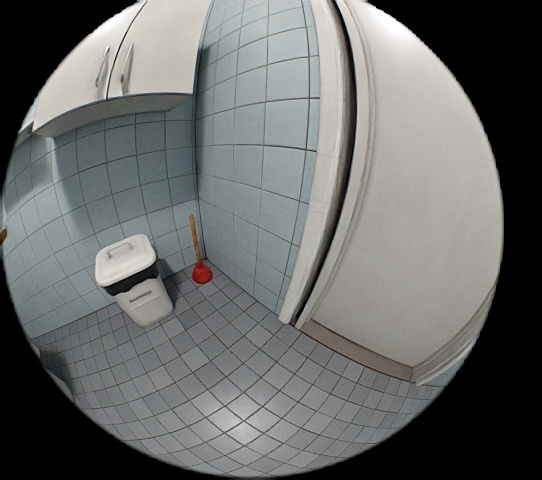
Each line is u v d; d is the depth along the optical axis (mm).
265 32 240
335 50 171
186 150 717
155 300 569
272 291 684
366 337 471
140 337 510
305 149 379
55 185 257
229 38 324
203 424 210
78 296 427
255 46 297
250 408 306
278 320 700
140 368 367
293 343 583
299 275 522
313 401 309
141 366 378
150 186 652
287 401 329
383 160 304
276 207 517
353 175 313
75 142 276
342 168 358
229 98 478
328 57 195
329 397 309
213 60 435
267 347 569
